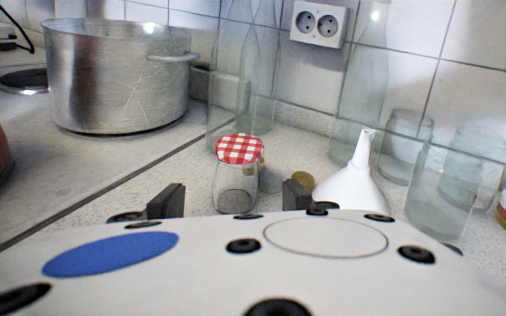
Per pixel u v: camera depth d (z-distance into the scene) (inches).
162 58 15.57
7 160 11.95
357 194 12.38
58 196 11.61
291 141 19.53
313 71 20.82
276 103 22.19
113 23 21.01
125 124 16.10
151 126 17.13
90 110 15.28
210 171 14.81
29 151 14.17
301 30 19.56
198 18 23.95
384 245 2.05
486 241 12.82
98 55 14.59
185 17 24.47
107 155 14.82
